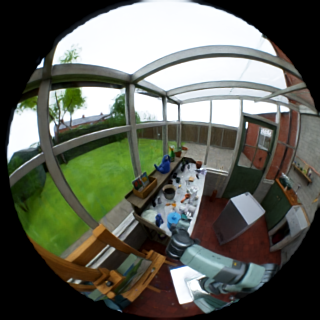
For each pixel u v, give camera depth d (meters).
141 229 0.997
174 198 1.051
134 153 0.763
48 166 0.169
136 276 0.210
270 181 1.149
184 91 0.905
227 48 0.147
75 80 0.193
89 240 0.126
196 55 0.261
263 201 1.268
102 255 0.387
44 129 0.122
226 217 0.983
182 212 0.852
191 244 0.177
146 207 0.922
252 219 0.585
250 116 1.042
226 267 0.069
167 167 0.967
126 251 0.255
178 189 1.198
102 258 0.355
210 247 0.926
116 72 0.359
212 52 0.210
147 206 0.936
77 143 0.321
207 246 0.959
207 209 1.725
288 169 0.755
